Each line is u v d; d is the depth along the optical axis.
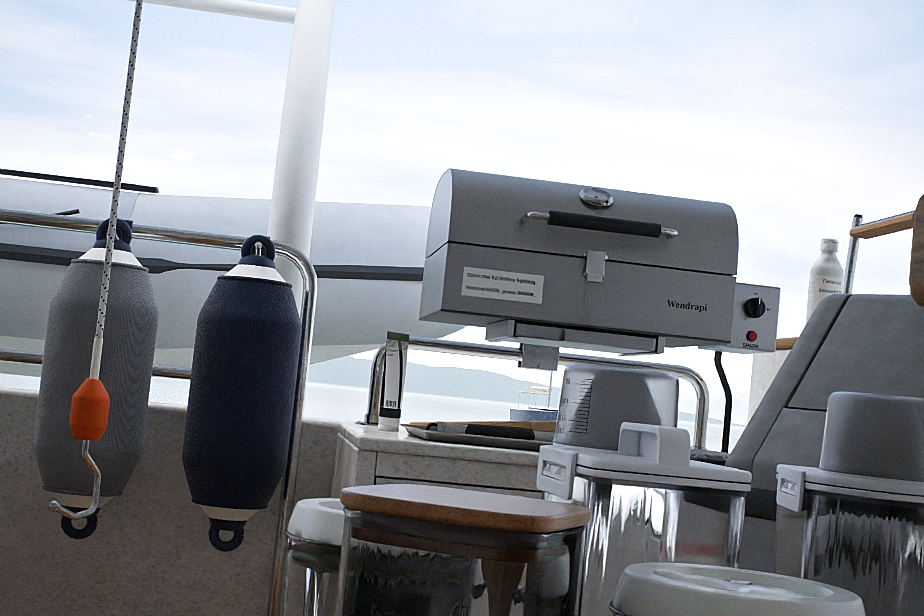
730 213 2.121
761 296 2.119
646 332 2.056
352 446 1.917
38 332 3.222
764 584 0.661
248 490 2.165
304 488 2.389
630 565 0.641
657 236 2.018
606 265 2.052
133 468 2.196
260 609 2.366
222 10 3.616
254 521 2.373
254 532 2.372
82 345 2.118
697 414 2.444
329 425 2.403
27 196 3.178
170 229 2.335
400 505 0.566
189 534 2.355
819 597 0.596
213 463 2.144
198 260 3.213
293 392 2.231
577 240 2.049
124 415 2.144
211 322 2.174
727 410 2.334
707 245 2.082
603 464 0.687
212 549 2.359
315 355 3.927
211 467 2.146
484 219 2.030
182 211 3.263
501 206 2.042
